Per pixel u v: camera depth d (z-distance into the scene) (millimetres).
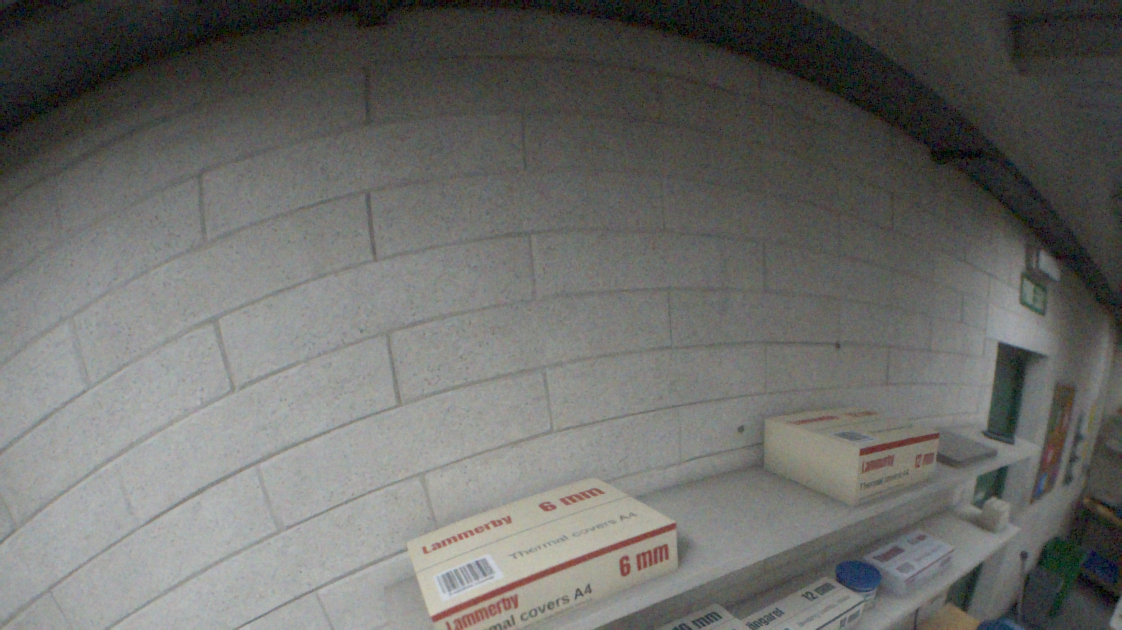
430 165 358
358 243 377
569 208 496
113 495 316
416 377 534
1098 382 2486
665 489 866
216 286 291
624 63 357
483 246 474
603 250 564
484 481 679
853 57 346
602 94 385
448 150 355
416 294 466
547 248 522
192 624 476
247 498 465
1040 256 1070
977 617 2750
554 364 638
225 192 221
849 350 930
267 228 290
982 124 669
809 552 1223
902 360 1044
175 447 359
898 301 925
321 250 354
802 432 805
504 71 302
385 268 420
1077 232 1274
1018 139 756
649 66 373
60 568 282
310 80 182
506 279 521
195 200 201
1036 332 1430
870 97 477
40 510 231
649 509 632
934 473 939
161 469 357
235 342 350
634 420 765
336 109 233
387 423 545
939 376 1169
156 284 230
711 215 602
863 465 743
